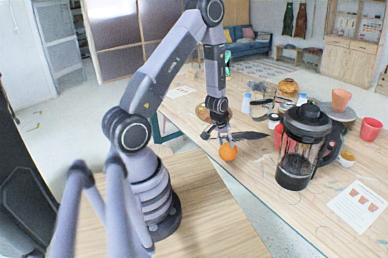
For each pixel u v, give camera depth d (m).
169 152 1.407
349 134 0.939
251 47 4.821
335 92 0.932
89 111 3.142
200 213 0.660
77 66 4.278
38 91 3.576
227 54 1.574
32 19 2.992
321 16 3.813
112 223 0.139
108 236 0.131
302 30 4.284
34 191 1.174
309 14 4.026
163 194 0.534
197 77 1.727
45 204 1.259
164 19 4.660
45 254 1.189
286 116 0.607
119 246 0.121
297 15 4.228
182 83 1.679
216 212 0.659
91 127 2.698
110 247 0.122
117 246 0.120
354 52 3.252
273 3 4.691
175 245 0.566
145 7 7.724
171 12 8.163
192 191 0.743
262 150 0.892
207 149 0.944
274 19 4.862
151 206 0.524
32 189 1.159
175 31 0.470
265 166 0.806
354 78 3.420
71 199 0.167
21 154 1.103
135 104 0.437
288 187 0.685
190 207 0.683
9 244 0.953
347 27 3.438
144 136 0.465
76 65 4.245
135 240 0.390
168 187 0.554
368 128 0.833
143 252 0.367
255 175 0.769
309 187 0.690
